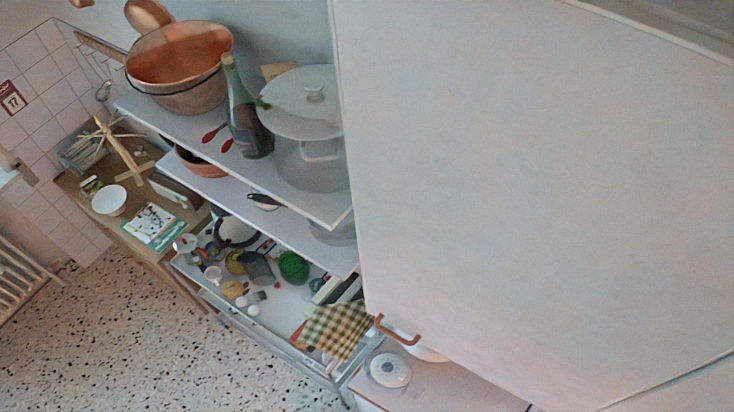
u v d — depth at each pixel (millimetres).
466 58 419
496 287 723
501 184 529
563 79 376
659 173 388
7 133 1970
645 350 613
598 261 531
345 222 1386
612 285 549
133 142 2350
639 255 481
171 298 2734
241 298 1817
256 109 945
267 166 1120
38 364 2502
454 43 414
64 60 2022
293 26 1052
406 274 883
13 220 2386
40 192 2292
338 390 1894
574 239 527
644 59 319
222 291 1838
